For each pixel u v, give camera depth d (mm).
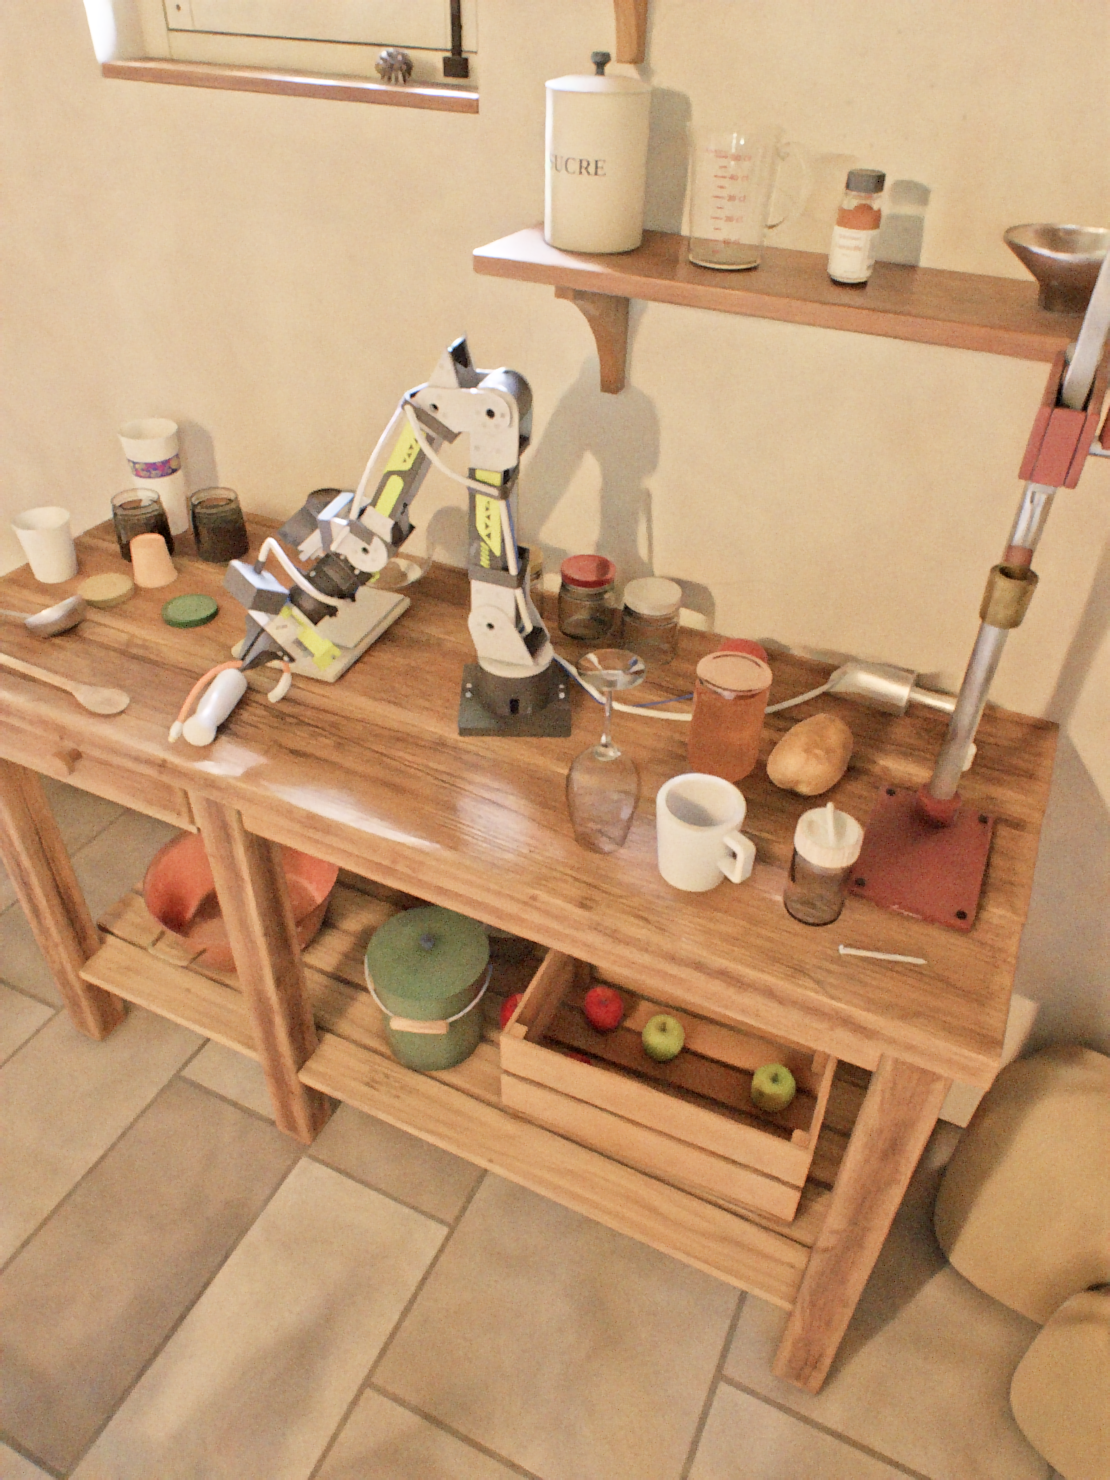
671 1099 1441
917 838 1154
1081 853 1454
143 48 1495
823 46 1066
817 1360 1454
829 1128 1645
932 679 1406
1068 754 1381
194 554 1653
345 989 1823
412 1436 1462
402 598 1518
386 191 1359
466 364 1117
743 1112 1646
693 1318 1596
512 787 1224
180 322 1626
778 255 1152
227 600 1544
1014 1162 1454
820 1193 1548
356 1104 1658
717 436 1348
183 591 1562
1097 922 1506
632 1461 1445
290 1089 1710
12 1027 1982
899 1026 969
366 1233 1687
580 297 1159
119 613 1508
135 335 1681
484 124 1257
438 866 1137
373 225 1393
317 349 1543
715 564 1453
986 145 1053
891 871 1112
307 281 1486
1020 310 1002
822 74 1080
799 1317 1411
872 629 1404
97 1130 1819
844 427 1271
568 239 1133
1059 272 949
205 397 1689
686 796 1107
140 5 1461
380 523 1214
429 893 1257
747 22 1083
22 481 2009
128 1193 1730
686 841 1046
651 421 1376
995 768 1274
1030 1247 1487
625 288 1083
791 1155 1397
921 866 1119
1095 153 1018
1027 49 997
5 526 2111
